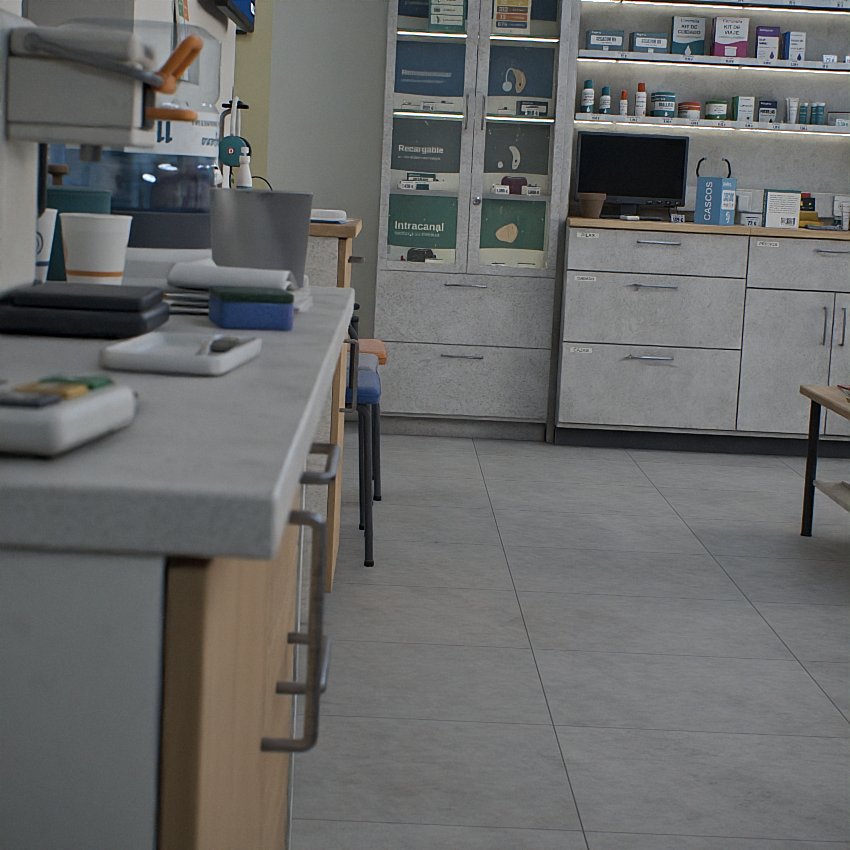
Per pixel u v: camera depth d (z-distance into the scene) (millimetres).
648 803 3261
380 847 2985
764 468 7266
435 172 7913
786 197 7514
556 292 7612
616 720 3756
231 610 995
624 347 7500
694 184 7925
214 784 937
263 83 7880
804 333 7502
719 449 7636
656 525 5933
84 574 845
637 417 7536
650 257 7456
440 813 3157
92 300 1508
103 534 839
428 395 7630
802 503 6491
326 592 4425
